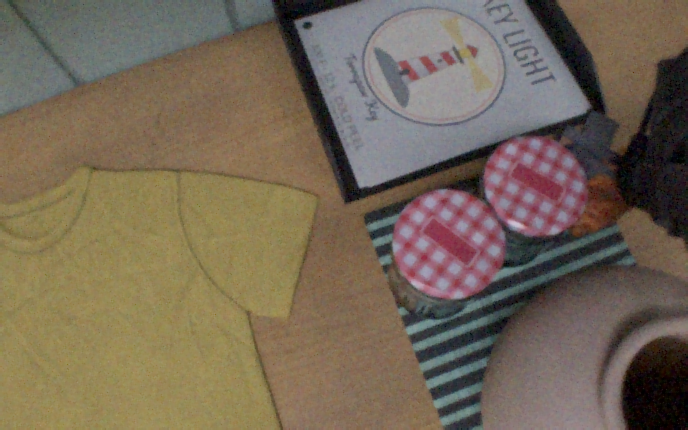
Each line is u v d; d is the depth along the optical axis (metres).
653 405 0.446
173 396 0.479
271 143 0.571
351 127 0.569
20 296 0.514
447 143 0.560
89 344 0.496
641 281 0.353
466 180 0.549
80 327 0.502
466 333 0.496
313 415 0.475
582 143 0.444
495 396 0.363
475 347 0.491
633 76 0.592
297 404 0.479
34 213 0.548
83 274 0.521
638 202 0.389
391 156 0.557
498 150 0.423
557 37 0.603
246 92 0.594
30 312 0.508
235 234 0.532
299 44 0.611
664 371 0.444
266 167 0.561
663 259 0.516
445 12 0.621
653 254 0.518
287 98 0.590
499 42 0.604
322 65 0.598
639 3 0.631
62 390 0.481
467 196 0.409
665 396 0.440
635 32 0.614
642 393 0.454
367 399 0.479
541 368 0.336
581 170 0.415
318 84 0.591
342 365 0.491
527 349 0.352
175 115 0.587
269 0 0.601
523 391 0.339
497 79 0.587
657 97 0.343
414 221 0.403
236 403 0.476
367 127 0.569
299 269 0.516
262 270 0.518
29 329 0.502
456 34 0.609
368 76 0.591
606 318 0.334
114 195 0.550
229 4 0.593
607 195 0.500
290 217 0.536
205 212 0.541
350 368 0.489
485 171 0.418
